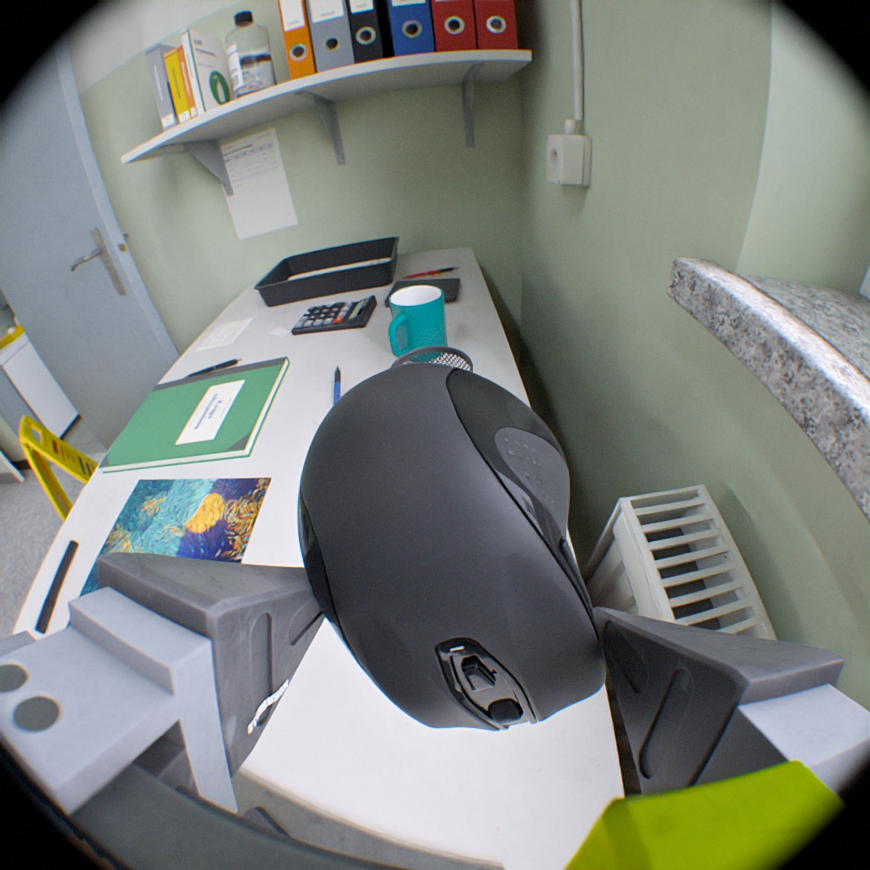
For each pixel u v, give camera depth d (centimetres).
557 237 68.0
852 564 13.1
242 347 64.7
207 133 58.4
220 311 109.2
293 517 34.4
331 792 16.8
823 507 16.2
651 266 36.4
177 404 50.1
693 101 20.2
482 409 7.1
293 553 31.4
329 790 16.9
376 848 13.4
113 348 87.1
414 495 6.0
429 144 78.6
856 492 10.8
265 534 33.1
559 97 48.0
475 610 6.0
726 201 21.5
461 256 89.1
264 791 15.8
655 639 5.5
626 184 37.0
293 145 75.7
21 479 155.6
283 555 31.3
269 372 52.8
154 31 42.0
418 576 5.9
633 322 43.5
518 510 6.1
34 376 160.3
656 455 41.3
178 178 75.9
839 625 13.2
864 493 10.3
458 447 6.3
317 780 17.4
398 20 39.6
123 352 87.6
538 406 106.0
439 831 14.8
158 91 44.6
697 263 24.2
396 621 6.2
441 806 16.1
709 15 12.6
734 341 20.2
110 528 34.5
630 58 25.6
